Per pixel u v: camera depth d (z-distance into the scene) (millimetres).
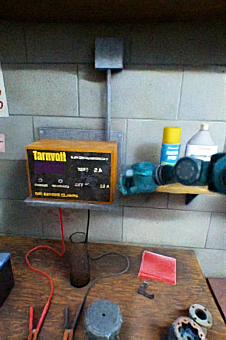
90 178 740
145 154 906
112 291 797
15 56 829
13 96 879
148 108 846
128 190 656
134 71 808
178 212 979
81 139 896
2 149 957
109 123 840
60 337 642
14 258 948
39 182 778
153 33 762
